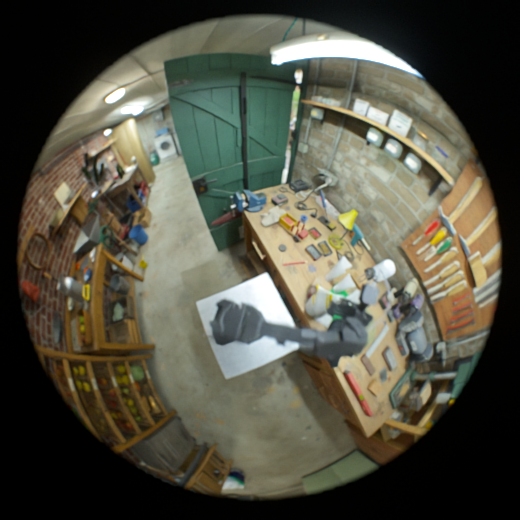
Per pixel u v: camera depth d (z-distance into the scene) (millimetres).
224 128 680
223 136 729
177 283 1576
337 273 603
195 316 1398
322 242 814
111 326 933
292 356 1220
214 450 463
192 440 528
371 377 416
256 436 697
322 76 334
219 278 1633
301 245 805
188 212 2189
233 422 800
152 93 736
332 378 545
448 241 224
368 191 632
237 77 370
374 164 506
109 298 1190
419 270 428
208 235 1944
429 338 348
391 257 633
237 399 966
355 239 768
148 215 2049
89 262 731
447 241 230
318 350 252
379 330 546
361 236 714
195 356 1178
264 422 814
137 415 390
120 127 1157
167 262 1713
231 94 482
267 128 806
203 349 1226
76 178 606
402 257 554
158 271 1641
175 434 461
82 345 333
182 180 2767
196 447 463
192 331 1313
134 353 1062
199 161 799
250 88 477
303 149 889
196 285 1577
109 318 973
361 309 281
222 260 1753
